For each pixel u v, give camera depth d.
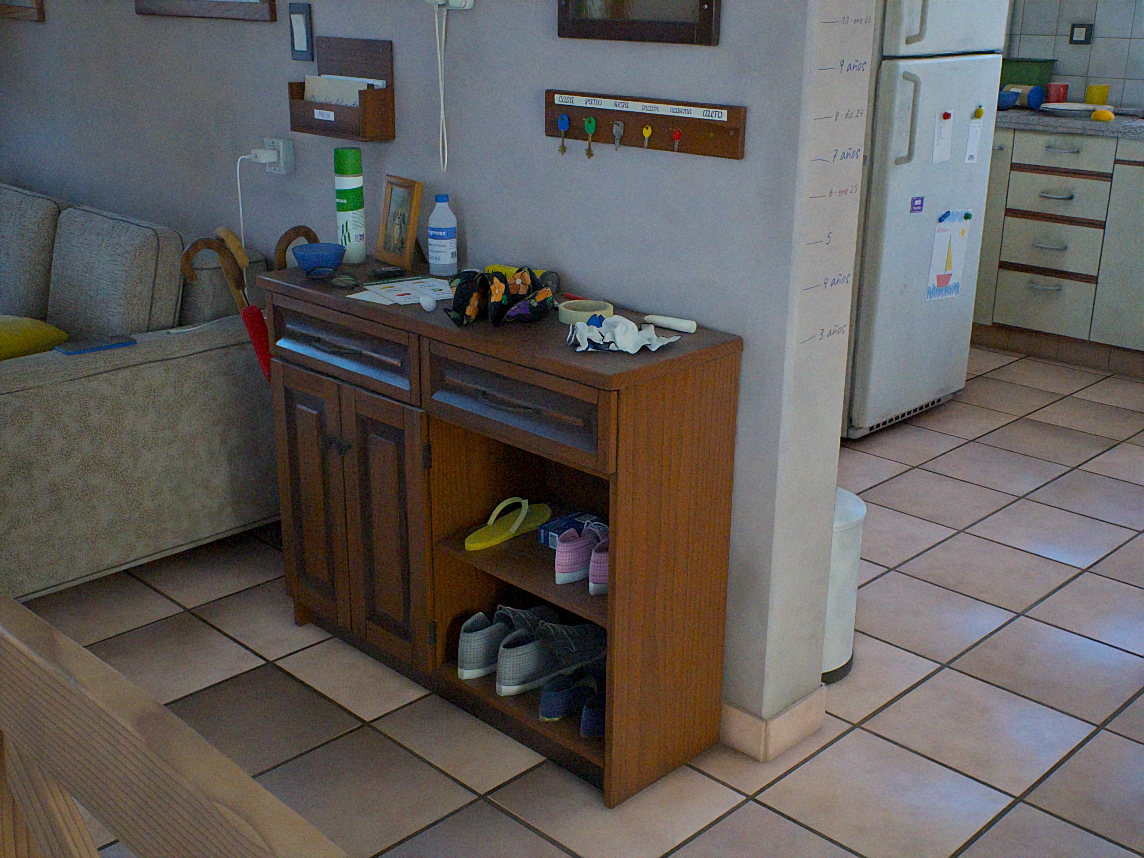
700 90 2.186
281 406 2.720
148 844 0.822
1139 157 4.561
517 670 2.456
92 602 3.025
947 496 3.686
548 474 2.656
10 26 3.955
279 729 2.524
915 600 3.069
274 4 2.969
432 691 2.655
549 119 2.427
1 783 1.003
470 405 2.284
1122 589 3.135
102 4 3.533
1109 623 2.969
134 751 0.817
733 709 2.450
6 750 0.993
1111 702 2.645
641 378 2.053
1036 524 3.503
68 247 3.223
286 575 2.867
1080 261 4.793
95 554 2.891
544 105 2.450
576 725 2.377
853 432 4.038
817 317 2.210
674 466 2.182
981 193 4.154
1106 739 2.516
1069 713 2.606
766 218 2.151
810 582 2.403
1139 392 4.630
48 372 2.731
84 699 0.860
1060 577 3.194
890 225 3.811
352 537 2.643
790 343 2.179
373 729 2.530
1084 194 4.726
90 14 3.592
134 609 2.993
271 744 2.474
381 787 2.347
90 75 3.672
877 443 4.101
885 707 2.622
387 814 2.272
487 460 2.533
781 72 2.066
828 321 2.237
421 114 2.706
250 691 2.656
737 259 2.213
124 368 2.836
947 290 4.146
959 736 2.521
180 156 3.428
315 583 2.805
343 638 2.853
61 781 0.908
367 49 2.768
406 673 2.708
